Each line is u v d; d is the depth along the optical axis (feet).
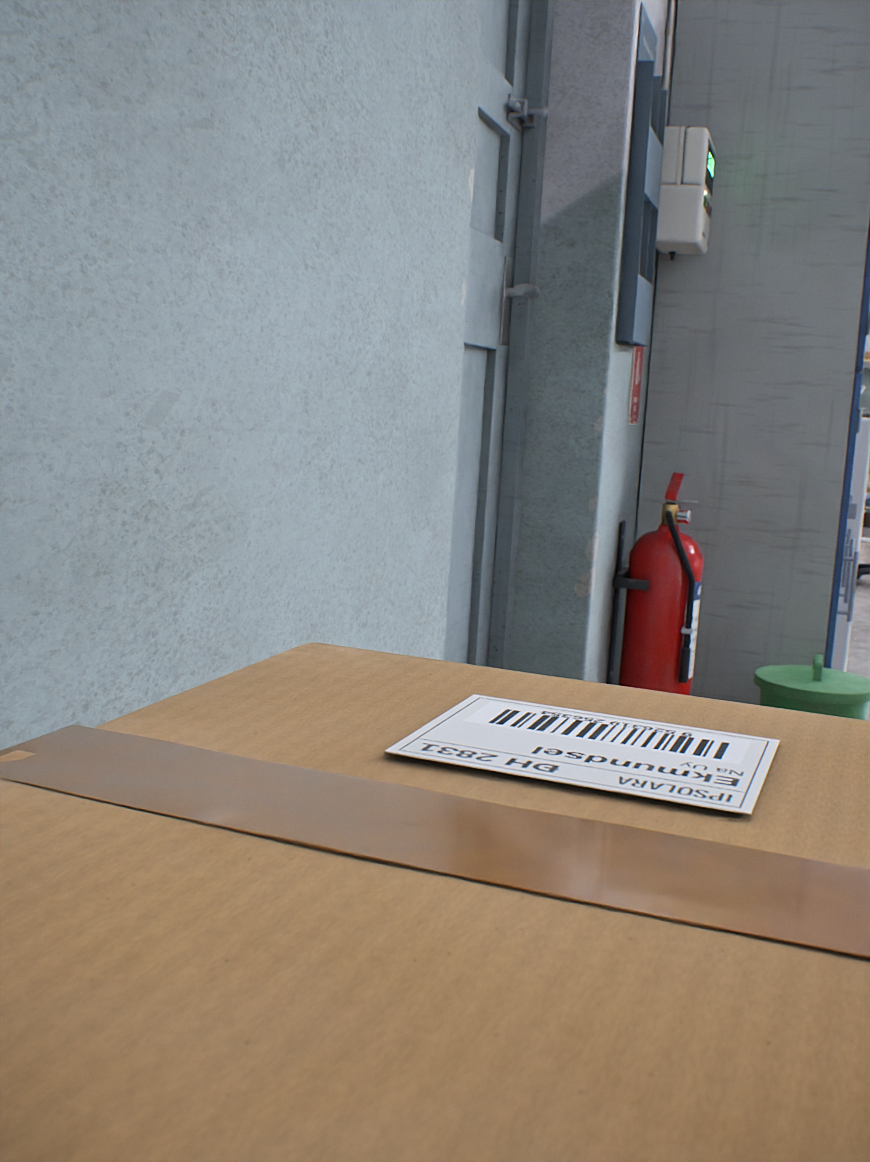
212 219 2.404
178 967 0.686
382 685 1.384
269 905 0.777
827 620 8.628
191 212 2.321
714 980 0.710
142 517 2.268
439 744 1.141
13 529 1.895
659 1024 0.655
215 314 2.459
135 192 2.126
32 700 1.989
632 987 0.696
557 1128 0.554
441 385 3.994
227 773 1.027
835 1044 0.645
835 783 1.109
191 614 2.494
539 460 7.355
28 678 1.973
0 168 1.769
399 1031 0.632
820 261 8.335
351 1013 0.647
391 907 0.786
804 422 8.503
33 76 1.817
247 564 2.725
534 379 7.301
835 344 8.376
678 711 1.338
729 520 8.740
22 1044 0.594
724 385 8.630
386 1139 0.538
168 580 2.388
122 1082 0.568
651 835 0.940
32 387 1.904
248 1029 0.624
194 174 2.316
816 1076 0.612
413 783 1.047
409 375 3.671
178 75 2.218
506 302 6.953
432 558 4.096
